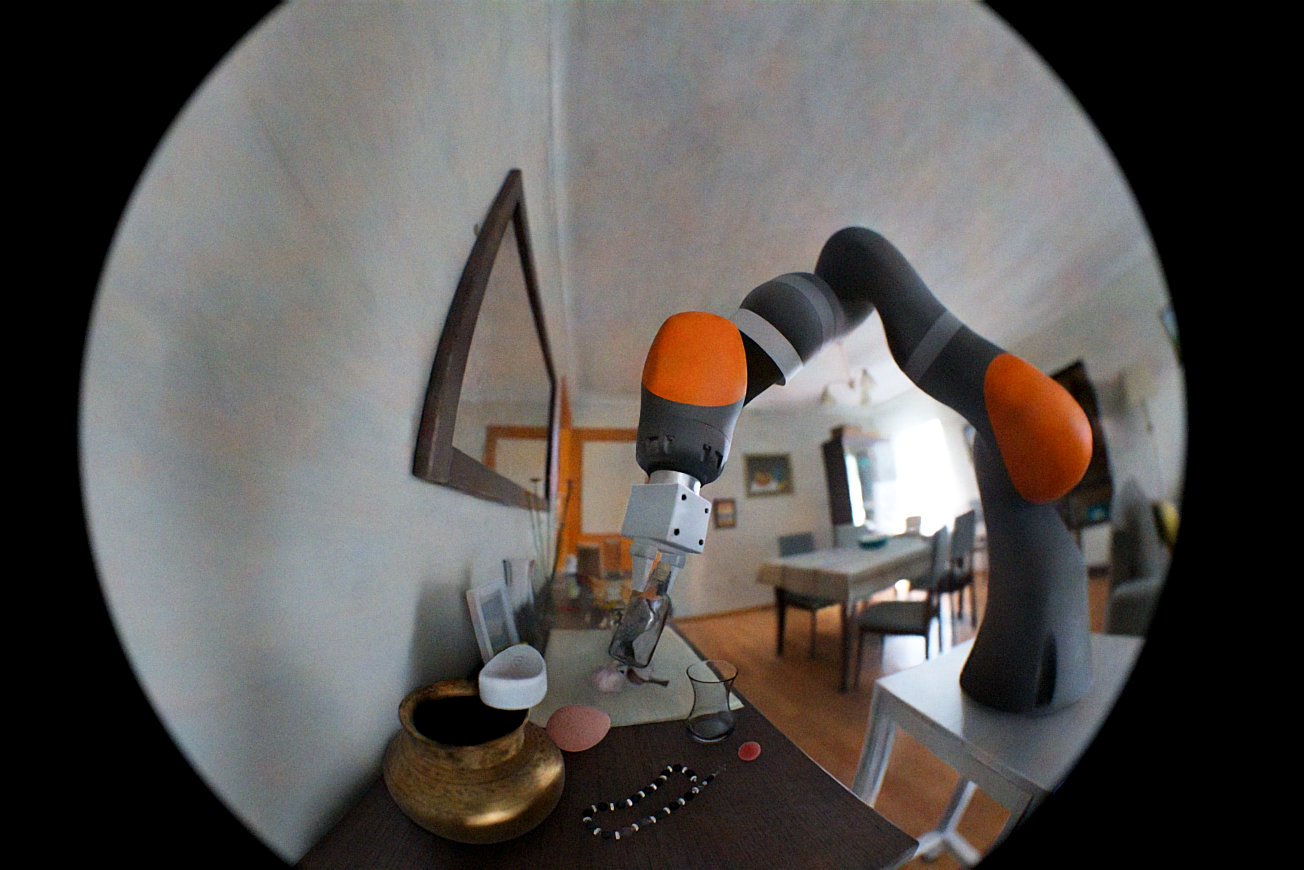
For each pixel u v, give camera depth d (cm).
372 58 8.8
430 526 38.6
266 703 6.3
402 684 23.6
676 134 90.1
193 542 5.4
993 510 26.2
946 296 152.0
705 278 176.5
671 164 104.5
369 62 8.8
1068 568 11.1
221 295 7.0
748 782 16.5
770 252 151.1
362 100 11.2
